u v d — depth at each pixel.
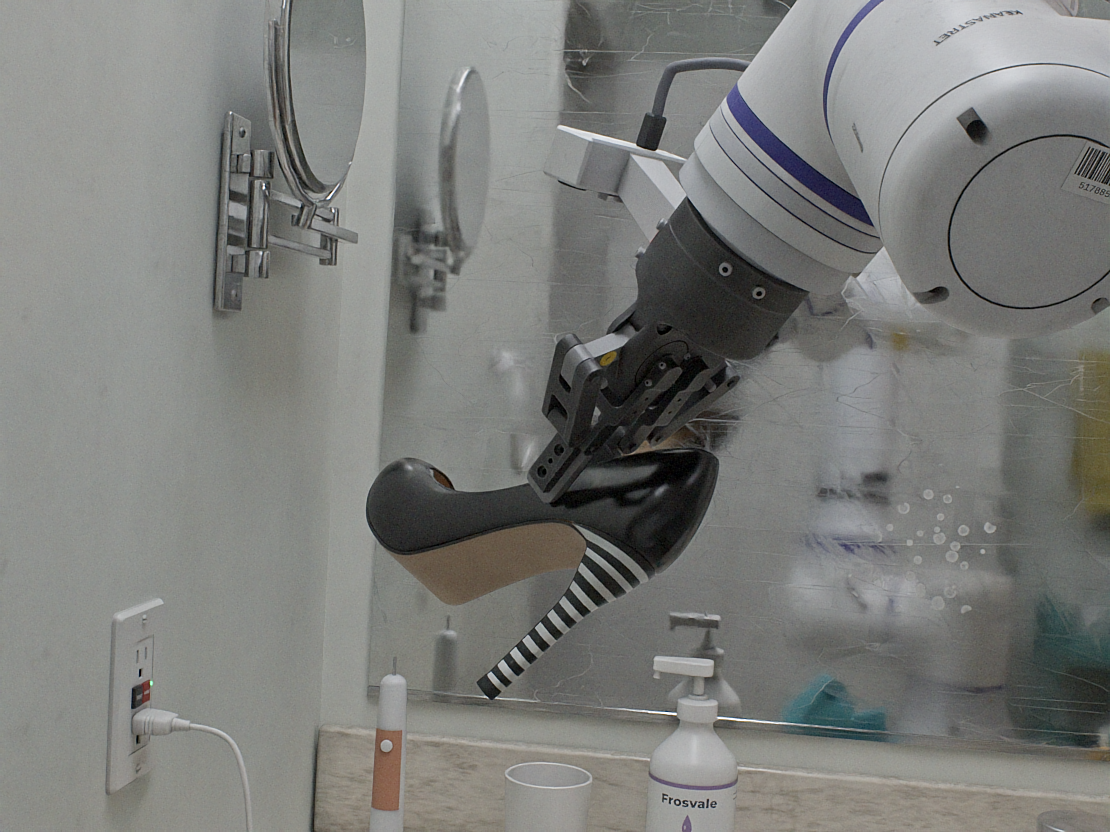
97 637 0.867
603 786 1.289
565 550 0.763
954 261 0.488
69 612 0.829
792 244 0.634
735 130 0.636
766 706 1.282
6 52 0.721
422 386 1.316
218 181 1.014
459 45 1.301
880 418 1.261
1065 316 0.503
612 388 0.710
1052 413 1.241
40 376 0.778
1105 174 0.472
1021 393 1.244
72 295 0.809
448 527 0.787
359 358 1.329
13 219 0.739
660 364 0.696
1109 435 1.235
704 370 0.716
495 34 1.296
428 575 0.806
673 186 0.722
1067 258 0.490
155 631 0.939
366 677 1.338
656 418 0.733
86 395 0.834
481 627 1.315
